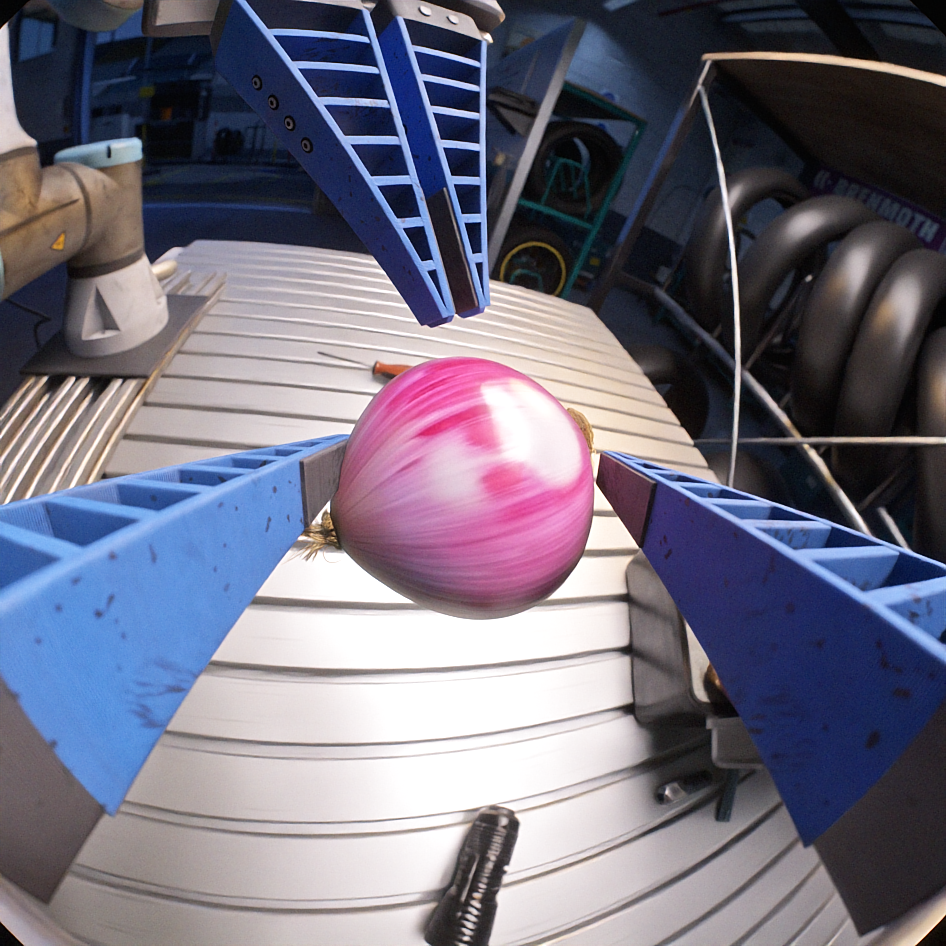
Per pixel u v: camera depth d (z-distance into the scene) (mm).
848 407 490
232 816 143
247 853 131
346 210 81
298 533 71
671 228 4320
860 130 415
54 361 257
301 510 73
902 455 654
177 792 139
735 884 159
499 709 238
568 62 1225
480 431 78
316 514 78
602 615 313
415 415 82
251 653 213
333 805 168
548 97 1373
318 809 163
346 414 385
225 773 158
